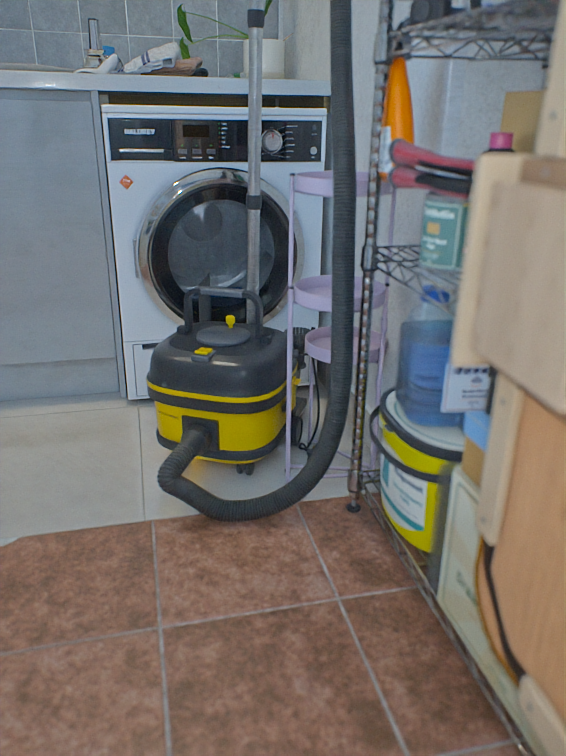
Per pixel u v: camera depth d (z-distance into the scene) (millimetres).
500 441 725
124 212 1740
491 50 1171
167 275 1799
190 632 1111
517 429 706
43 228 1765
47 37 2140
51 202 1745
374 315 1628
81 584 1219
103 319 1897
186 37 2038
